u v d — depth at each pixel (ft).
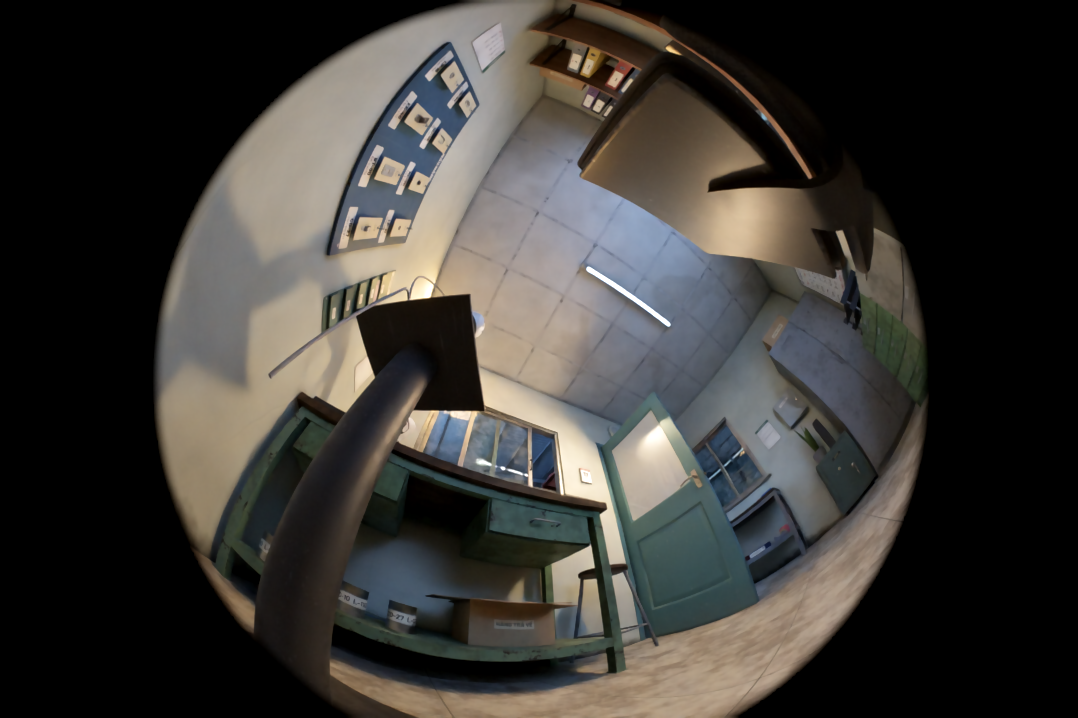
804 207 0.291
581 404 9.720
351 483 0.798
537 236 6.247
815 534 2.463
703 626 2.008
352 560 2.228
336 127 0.586
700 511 3.893
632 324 7.883
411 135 1.545
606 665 1.578
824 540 1.672
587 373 8.918
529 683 1.118
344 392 3.568
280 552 0.327
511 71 1.617
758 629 0.653
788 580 1.451
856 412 2.071
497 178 5.170
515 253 6.501
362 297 2.936
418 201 2.938
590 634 2.578
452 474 2.746
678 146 0.538
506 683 1.084
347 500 0.735
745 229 0.841
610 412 10.040
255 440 1.230
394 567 2.583
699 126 0.350
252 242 0.590
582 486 6.315
